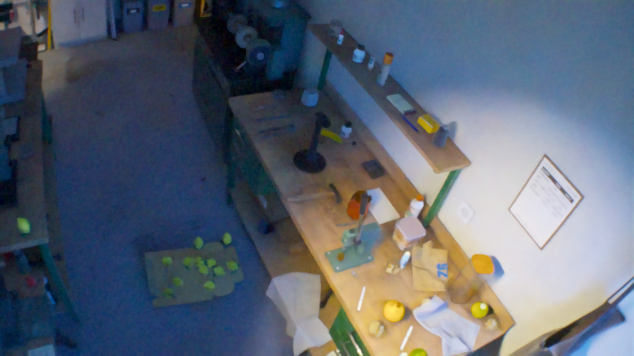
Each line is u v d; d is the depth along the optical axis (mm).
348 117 2698
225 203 3259
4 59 2042
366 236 1905
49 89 3718
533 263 1720
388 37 2247
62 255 2445
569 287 1566
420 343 1783
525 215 1711
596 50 1278
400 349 1742
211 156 3556
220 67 2993
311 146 2307
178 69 4294
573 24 1330
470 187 1974
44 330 1557
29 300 1620
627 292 1252
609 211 1362
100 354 2267
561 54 1410
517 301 1828
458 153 1951
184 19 4853
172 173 3345
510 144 1722
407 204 2332
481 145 1865
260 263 2972
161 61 4340
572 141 1455
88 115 3585
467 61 1824
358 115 2646
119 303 2525
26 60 2481
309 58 3013
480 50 1745
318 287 2694
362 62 2323
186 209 3143
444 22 1882
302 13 2835
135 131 3571
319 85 2859
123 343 2357
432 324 1856
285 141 2471
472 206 1985
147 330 2456
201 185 3326
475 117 1860
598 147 1361
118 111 3697
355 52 2287
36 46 2851
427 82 2075
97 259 2690
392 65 2273
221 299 2723
